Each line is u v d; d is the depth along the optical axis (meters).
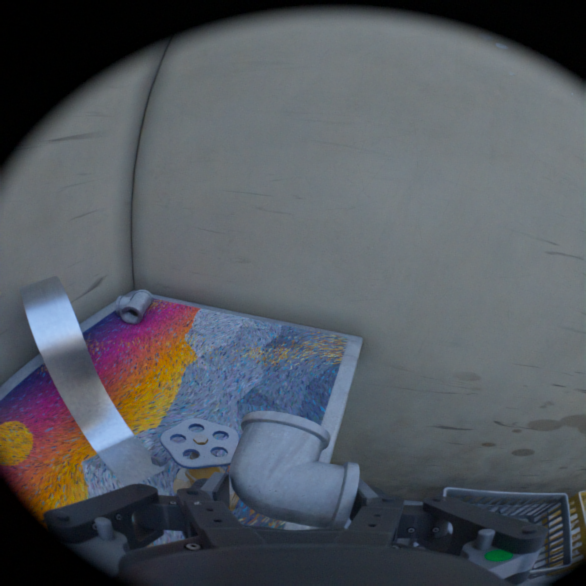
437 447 0.681
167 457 0.273
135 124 0.381
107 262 0.481
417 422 0.643
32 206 0.271
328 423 0.363
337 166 0.409
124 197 0.458
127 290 0.564
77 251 0.398
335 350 0.497
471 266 0.456
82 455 0.240
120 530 0.065
